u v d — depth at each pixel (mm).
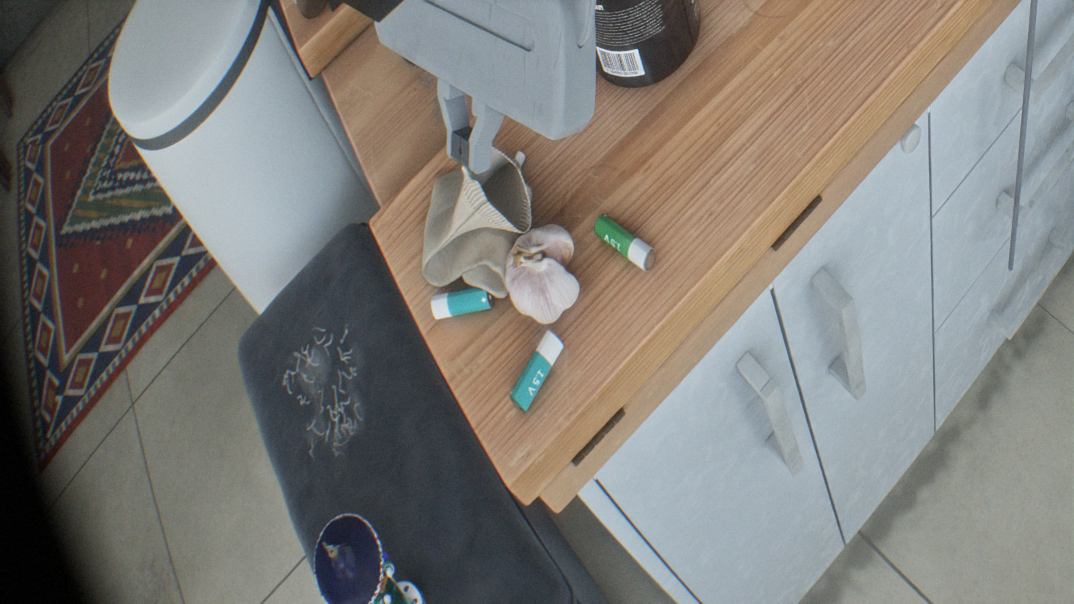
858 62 689
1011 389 1393
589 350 545
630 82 668
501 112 504
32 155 1588
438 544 798
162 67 882
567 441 518
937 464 1320
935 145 856
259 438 1250
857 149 678
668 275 581
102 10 1967
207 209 962
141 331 1331
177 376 1292
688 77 683
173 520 1101
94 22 1935
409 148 684
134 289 1391
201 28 925
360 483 826
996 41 875
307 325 950
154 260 1446
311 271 1001
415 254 582
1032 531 1249
